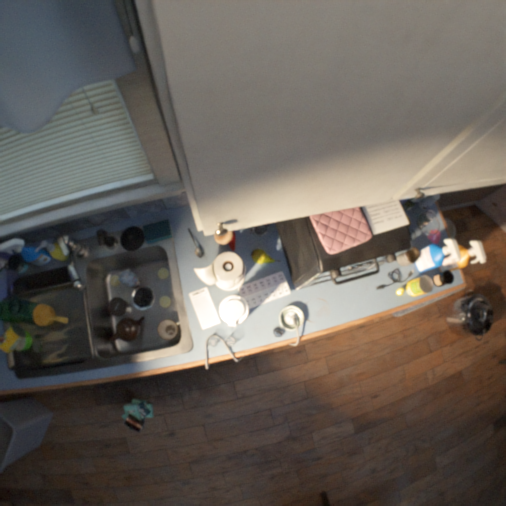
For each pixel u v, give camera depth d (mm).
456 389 1999
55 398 1731
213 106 299
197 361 1065
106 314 1214
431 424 1913
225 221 642
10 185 745
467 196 2162
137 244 1149
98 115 636
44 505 1479
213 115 313
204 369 1905
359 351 2025
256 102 309
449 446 1869
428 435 1888
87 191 941
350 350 2022
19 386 952
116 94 592
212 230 676
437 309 2160
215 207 559
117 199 970
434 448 1861
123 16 388
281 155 434
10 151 619
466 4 193
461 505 1723
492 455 1857
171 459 1717
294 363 1968
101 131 693
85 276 1100
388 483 1770
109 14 321
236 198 544
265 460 1772
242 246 1195
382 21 218
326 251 822
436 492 1757
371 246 839
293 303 1154
